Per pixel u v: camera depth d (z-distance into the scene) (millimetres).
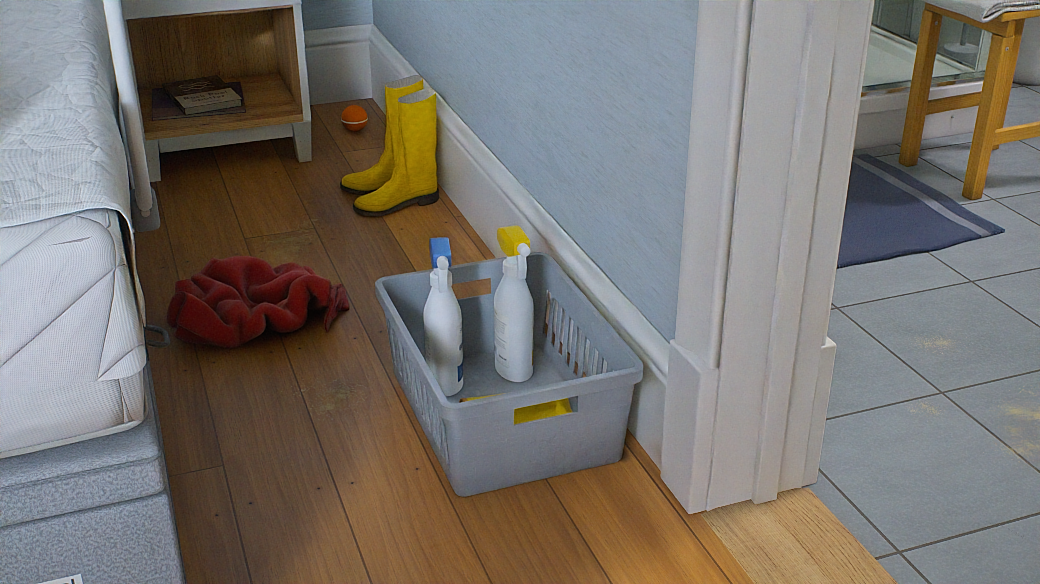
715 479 1621
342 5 3063
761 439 1604
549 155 2012
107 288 1084
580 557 1563
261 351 2025
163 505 1203
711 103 1410
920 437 1804
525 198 2144
